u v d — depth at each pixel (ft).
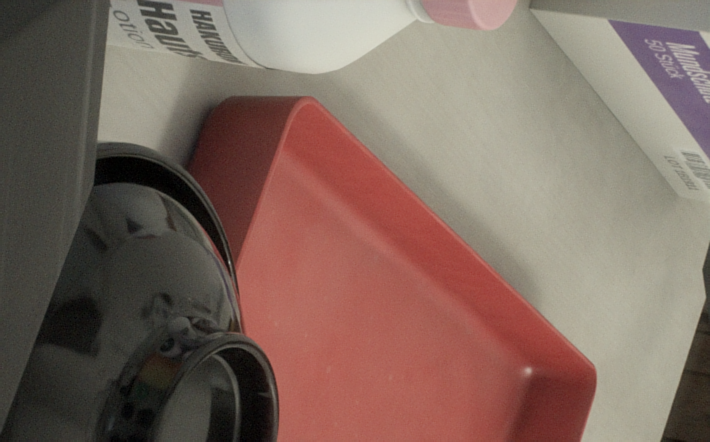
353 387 2.153
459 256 2.151
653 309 2.892
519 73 2.384
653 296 2.883
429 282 2.251
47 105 0.239
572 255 2.610
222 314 1.350
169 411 1.241
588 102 2.570
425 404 2.306
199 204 1.421
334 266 2.074
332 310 2.086
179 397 1.295
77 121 0.258
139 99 1.748
